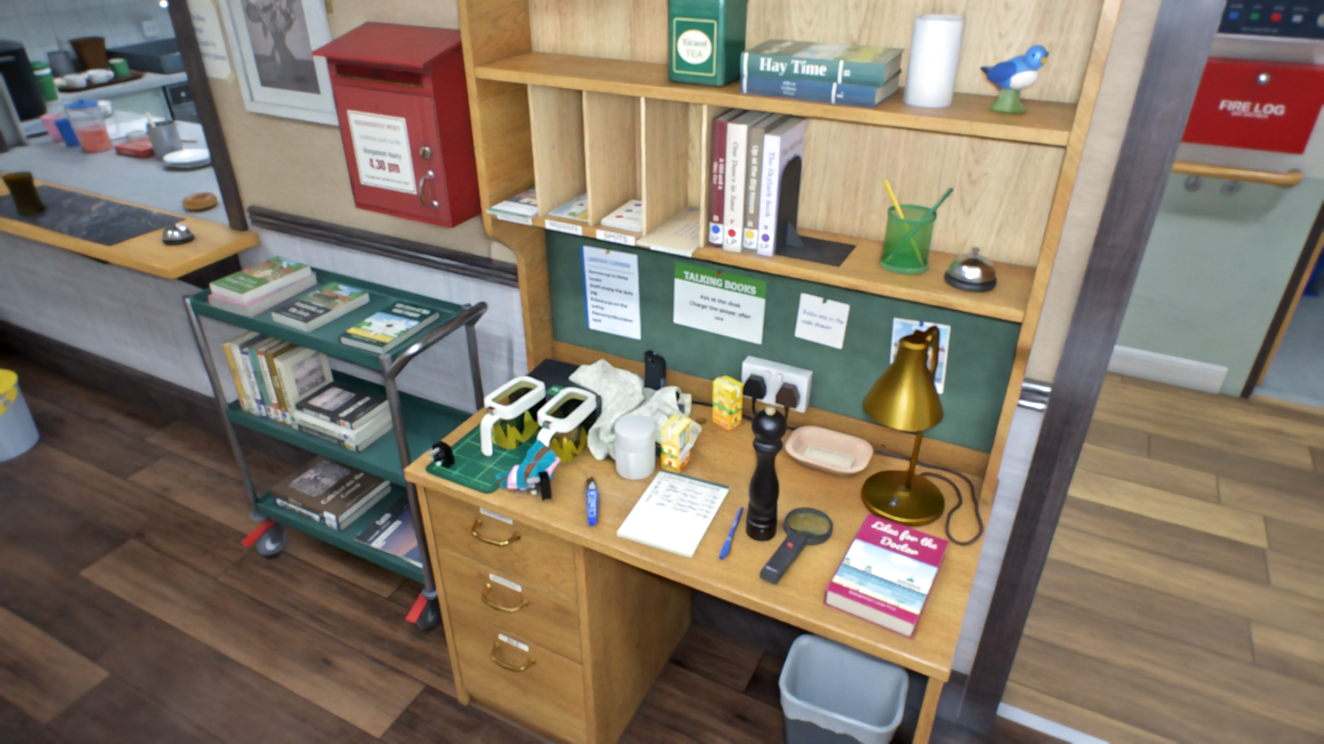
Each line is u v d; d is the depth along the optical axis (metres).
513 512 1.594
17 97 3.543
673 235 1.563
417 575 2.237
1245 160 2.956
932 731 2.030
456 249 2.123
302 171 2.259
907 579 1.382
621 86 1.441
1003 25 1.295
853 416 1.751
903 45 1.375
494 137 1.668
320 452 2.178
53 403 3.319
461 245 2.108
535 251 1.895
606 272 1.881
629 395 1.793
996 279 1.371
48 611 2.373
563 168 1.694
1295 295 3.180
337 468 2.578
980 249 1.471
